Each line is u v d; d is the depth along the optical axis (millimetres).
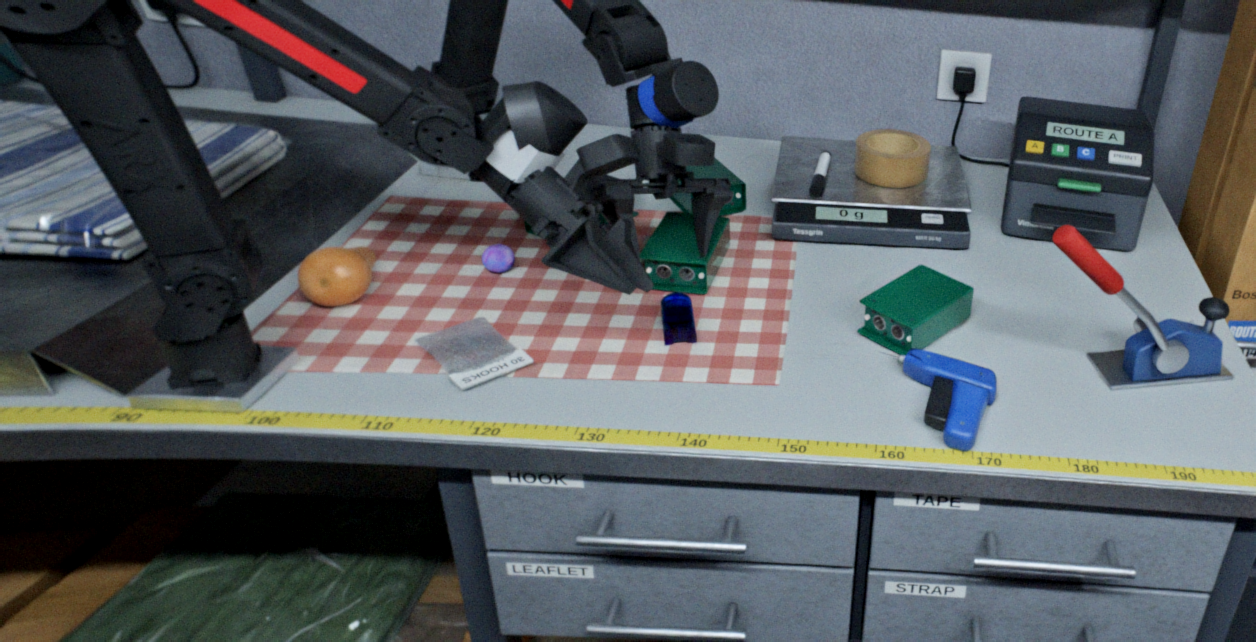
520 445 930
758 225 1353
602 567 1038
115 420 925
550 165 967
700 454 938
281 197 1201
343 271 1069
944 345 1135
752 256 1276
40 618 1386
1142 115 1433
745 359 1075
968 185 1537
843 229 1306
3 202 1053
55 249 1042
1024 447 987
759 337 1114
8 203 1052
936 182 1427
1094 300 1256
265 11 808
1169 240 1426
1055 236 950
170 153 837
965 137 1636
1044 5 1520
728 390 1026
